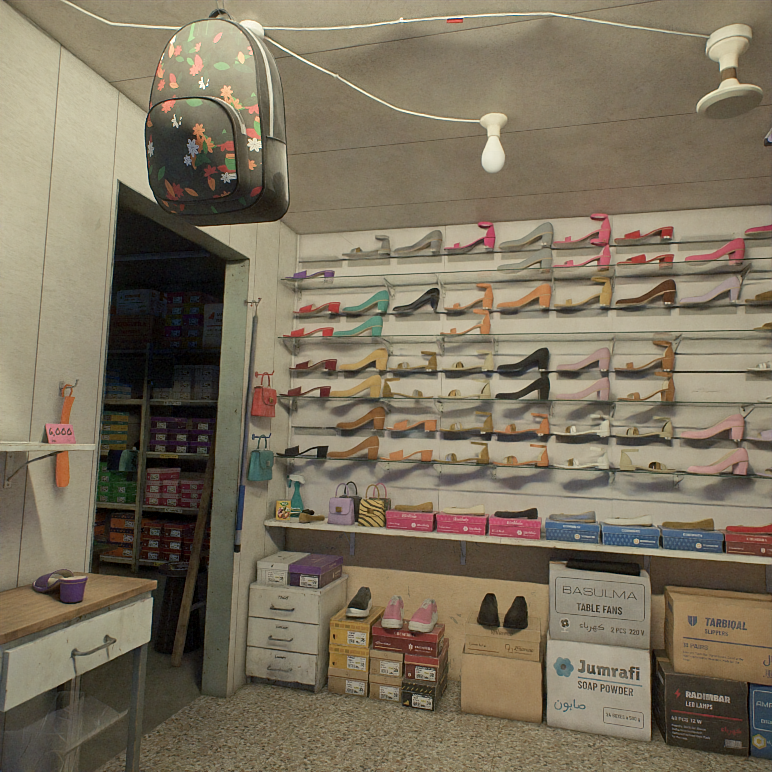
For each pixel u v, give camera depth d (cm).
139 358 577.2
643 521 271.7
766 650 241.3
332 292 340.6
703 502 281.5
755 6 159.2
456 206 300.0
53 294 181.4
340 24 170.6
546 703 282.8
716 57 171.7
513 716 264.8
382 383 328.0
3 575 166.0
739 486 278.3
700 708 245.3
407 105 210.6
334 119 221.5
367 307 326.8
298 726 252.8
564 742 246.7
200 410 556.1
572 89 198.2
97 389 198.9
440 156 247.6
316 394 337.6
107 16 170.7
